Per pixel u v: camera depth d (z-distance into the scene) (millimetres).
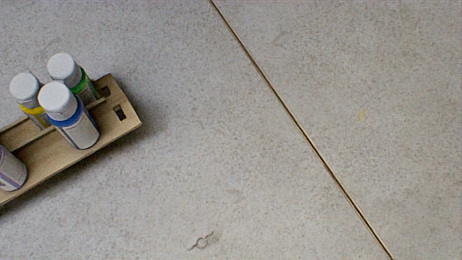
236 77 684
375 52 693
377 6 715
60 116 496
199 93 678
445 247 612
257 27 707
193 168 646
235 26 708
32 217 629
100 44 702
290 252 612
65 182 642
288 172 643
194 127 663
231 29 710
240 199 633
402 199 630
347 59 690
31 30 711
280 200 632
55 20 715
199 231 621
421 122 661
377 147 651
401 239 615
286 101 673
